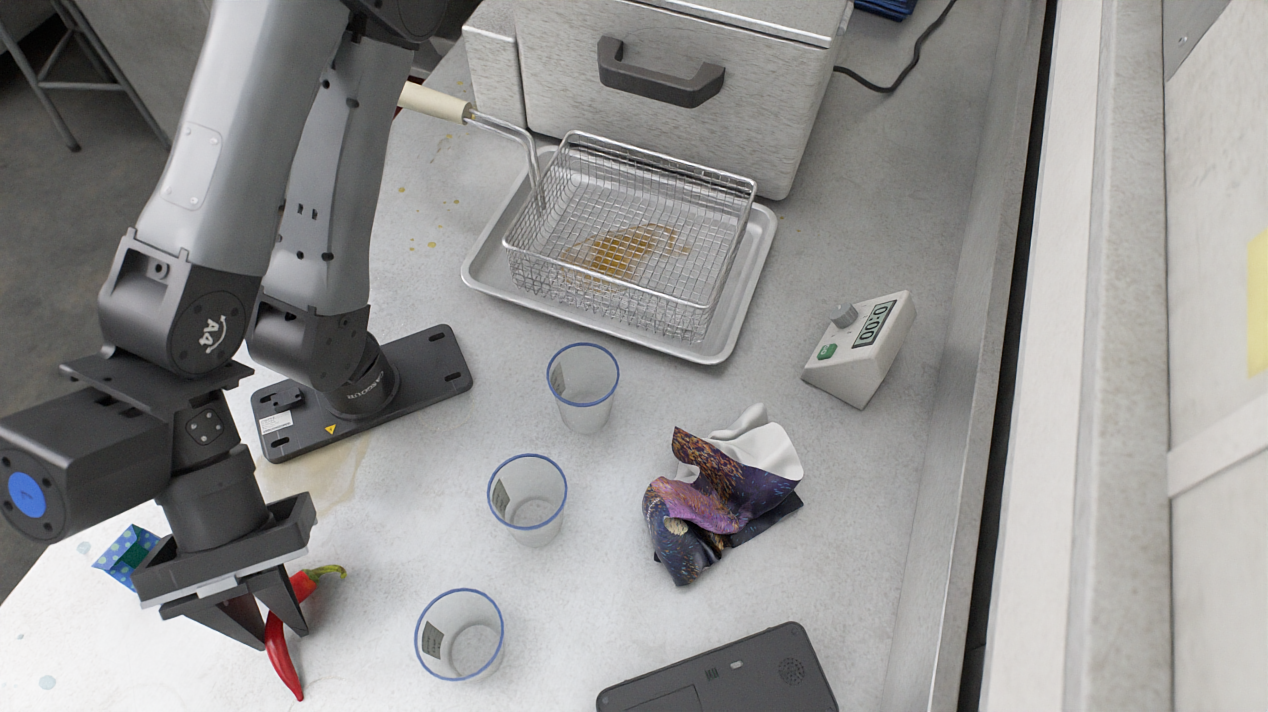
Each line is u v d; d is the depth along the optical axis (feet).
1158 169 1.451
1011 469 1.424
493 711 1.743
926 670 1.545
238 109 1.311
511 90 2.584
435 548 1.944
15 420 1.263
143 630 1.819
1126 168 1.450
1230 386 1.043
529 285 2.392
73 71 7.311
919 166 2.737
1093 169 1.518
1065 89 1.885
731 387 2.222
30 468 1.238
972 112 2.902
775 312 2.372
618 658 1.812
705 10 2.068
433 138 2.751
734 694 1.695
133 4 4.577
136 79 5.242
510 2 2.509
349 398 2.003
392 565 1.918
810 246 2.521
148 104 5.454
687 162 2.367
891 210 2.617
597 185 2.633
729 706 1.681
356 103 1.591
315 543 1.943
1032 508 1.265
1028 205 2.356
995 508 1.798
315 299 1.680
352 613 1.853
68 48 7.492
